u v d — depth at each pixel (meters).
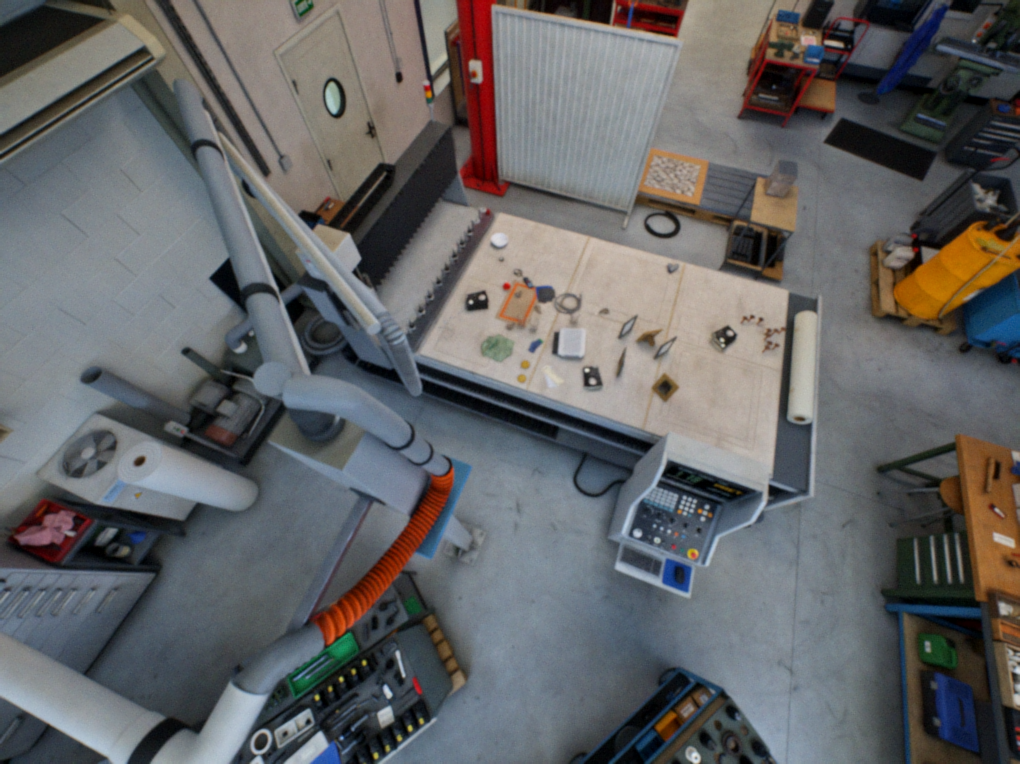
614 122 4.523
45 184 2.503
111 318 3.069
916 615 3.187
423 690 2.333
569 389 3.389
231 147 1.462
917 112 6.413
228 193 1.108
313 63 3.717
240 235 1.027
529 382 3.416
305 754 2.129
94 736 0.923
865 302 4.850
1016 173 5.985
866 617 3.334
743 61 7.404
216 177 1.127
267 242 4.041
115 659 3.165
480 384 3.725
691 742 2.152
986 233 3.984
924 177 5.923
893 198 5.710
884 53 6.647
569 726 2.996
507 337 3.624
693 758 2.075
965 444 3.128
